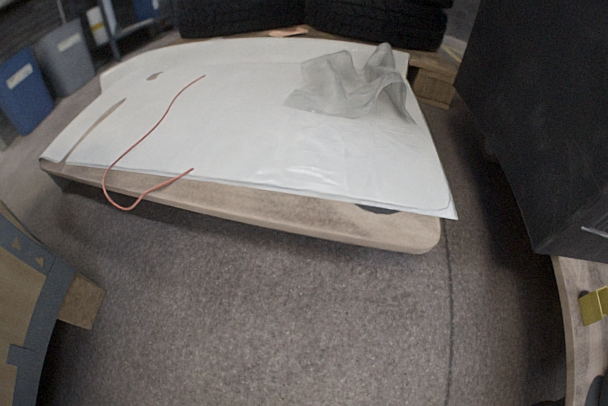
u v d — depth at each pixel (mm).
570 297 148
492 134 307
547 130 175
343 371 247
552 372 184
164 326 269
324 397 226
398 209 227
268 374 244
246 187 241
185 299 297
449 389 217
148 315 275
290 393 229
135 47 1553
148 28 1653
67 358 197
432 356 251
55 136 617
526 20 164
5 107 480
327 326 285
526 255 337
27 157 549
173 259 334
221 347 261
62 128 653
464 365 235
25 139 675
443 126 590
